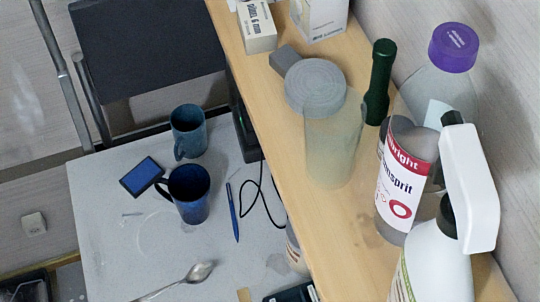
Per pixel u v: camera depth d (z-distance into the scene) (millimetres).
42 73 1511
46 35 1154
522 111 557
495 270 667
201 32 1303
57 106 1608
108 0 1161
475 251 434
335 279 667
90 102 1379
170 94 1722
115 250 1288
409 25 737
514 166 593
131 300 1224
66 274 2111
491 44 578
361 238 694
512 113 574
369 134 776
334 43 867
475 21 594
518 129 571
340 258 681
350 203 720
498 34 562
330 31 864
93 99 1374
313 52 858
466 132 447
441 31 499
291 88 792
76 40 1475
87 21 1180
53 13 1396
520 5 519
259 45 847
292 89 791
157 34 1265
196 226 1316
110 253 1284
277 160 757
